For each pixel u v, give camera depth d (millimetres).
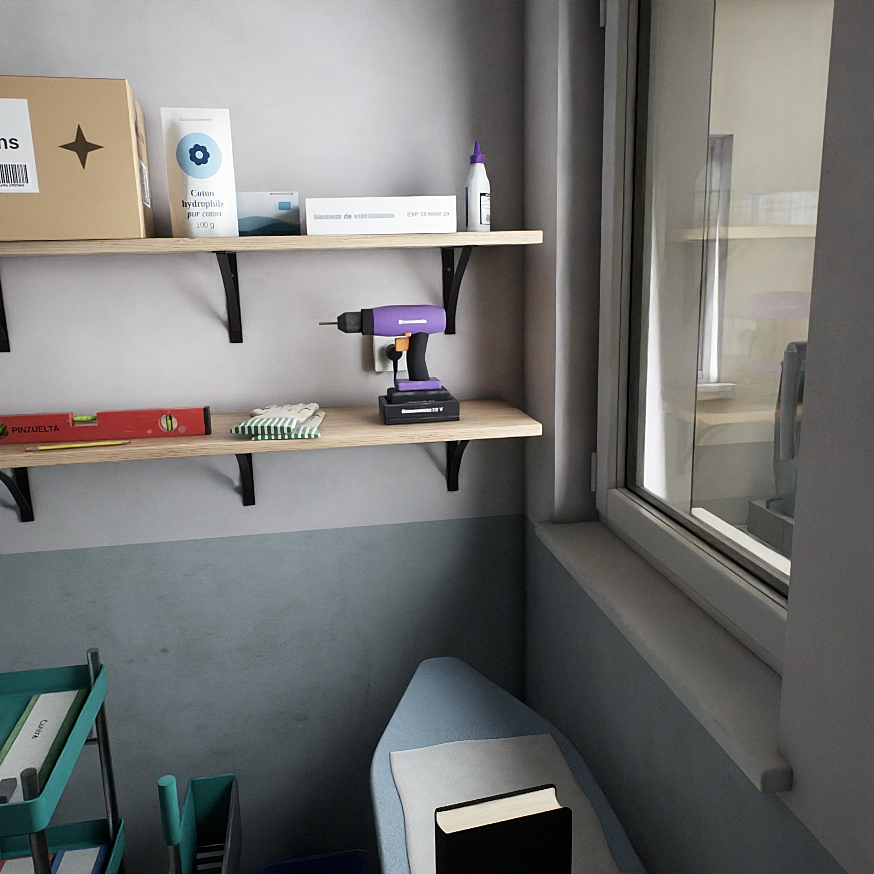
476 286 1768
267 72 1608
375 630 1899
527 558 1895
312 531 1822
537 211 1655
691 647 1136
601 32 1477
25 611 1751
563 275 1560
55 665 1788
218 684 1861
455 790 1338
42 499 1708
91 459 1414
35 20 1522
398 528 1855
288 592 1843
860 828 764
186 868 1644
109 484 1725
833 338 759
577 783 1347
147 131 1594
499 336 1800
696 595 1267
